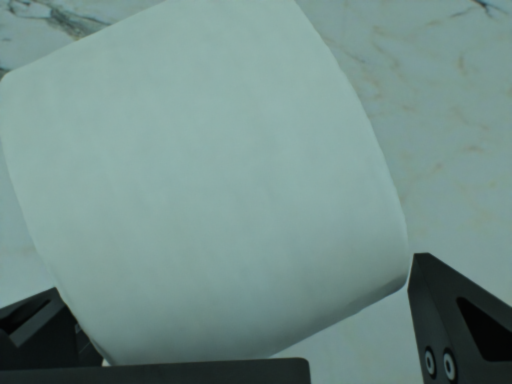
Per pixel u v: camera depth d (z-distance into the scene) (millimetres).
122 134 94
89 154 94
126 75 99
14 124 99
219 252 95
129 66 100
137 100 96
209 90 95
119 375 71
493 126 260
